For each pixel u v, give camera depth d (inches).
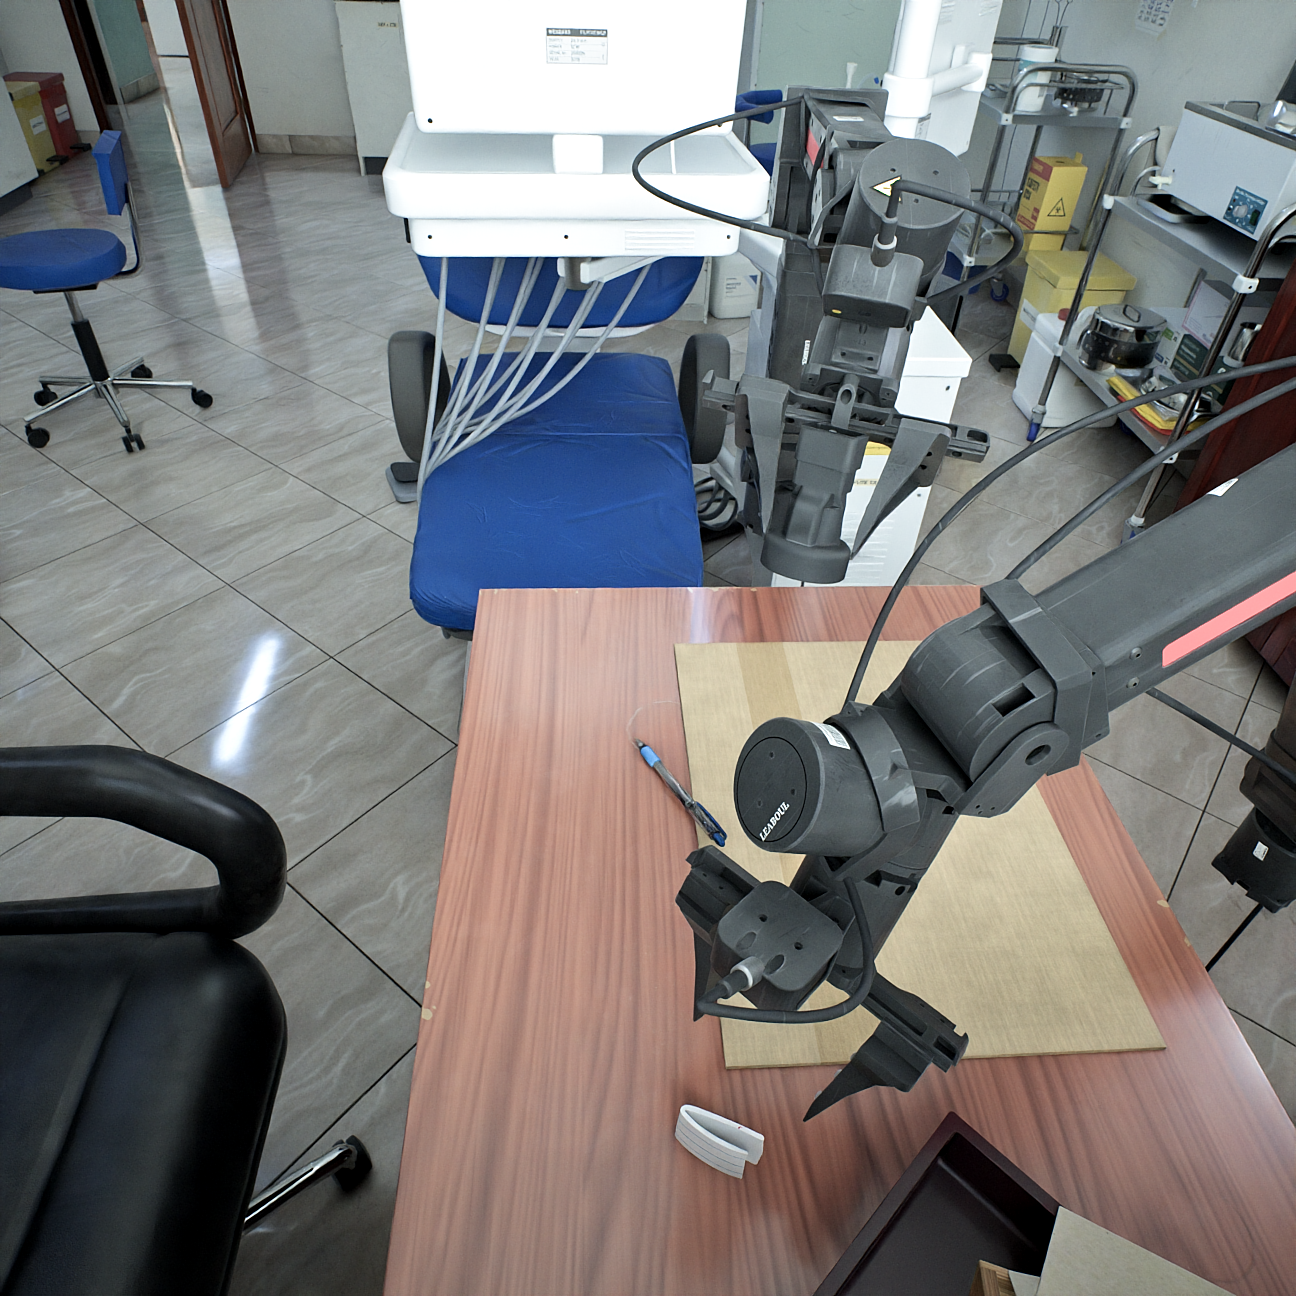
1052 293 116.20
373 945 57.15
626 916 26.10
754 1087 22.51
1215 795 69.13
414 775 68.00
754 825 16.48
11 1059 30.20
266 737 70.41
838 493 19.17
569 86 40.12
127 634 79.22
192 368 120.87
